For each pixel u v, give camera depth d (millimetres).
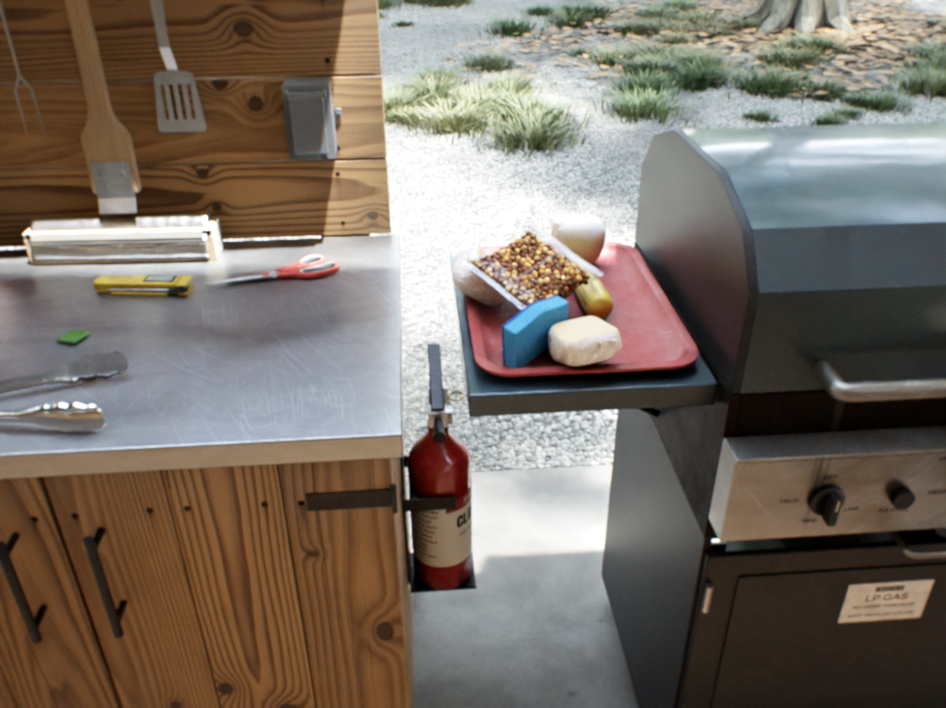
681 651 1314
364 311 1259
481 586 1983
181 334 1202
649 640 1505
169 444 976
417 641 1845
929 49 6948
